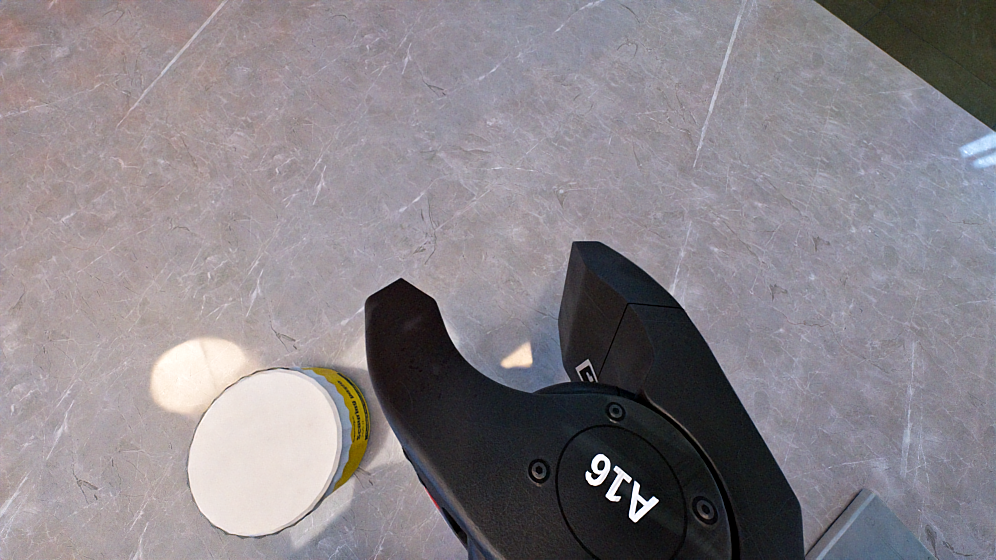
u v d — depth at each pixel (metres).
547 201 0.294
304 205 0.292
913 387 0.253
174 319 0.265
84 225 0.286
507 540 0.062
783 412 0.248
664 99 0.324
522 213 0.291
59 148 0.306
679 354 0.091
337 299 0.270
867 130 0.315
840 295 0.272
